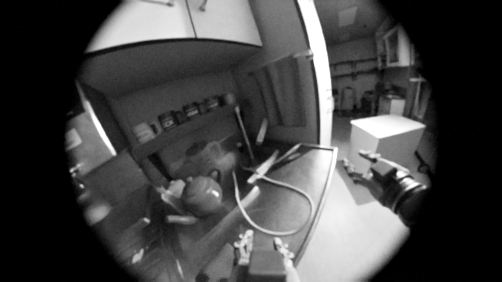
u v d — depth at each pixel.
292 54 0.301
